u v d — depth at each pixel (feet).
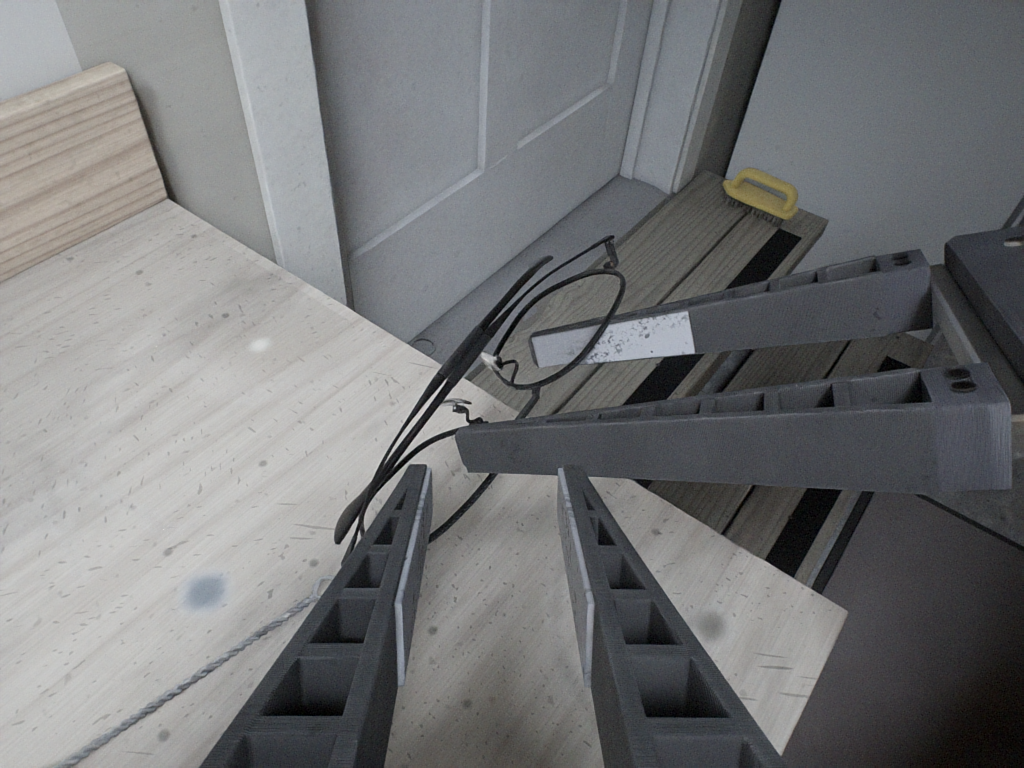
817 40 4.611
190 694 1.096
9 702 1.079
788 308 0.756
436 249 3.874
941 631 4.382
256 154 2.108
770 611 1.221
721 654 1.170
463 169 3.795
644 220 5.071
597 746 1.072
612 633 0.333
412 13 2.972
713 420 0.545
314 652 0.321
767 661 1.166
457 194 3.781
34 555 1.231
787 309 0.757
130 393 1.467
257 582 1.216
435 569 1.244
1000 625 4.425
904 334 5.243
